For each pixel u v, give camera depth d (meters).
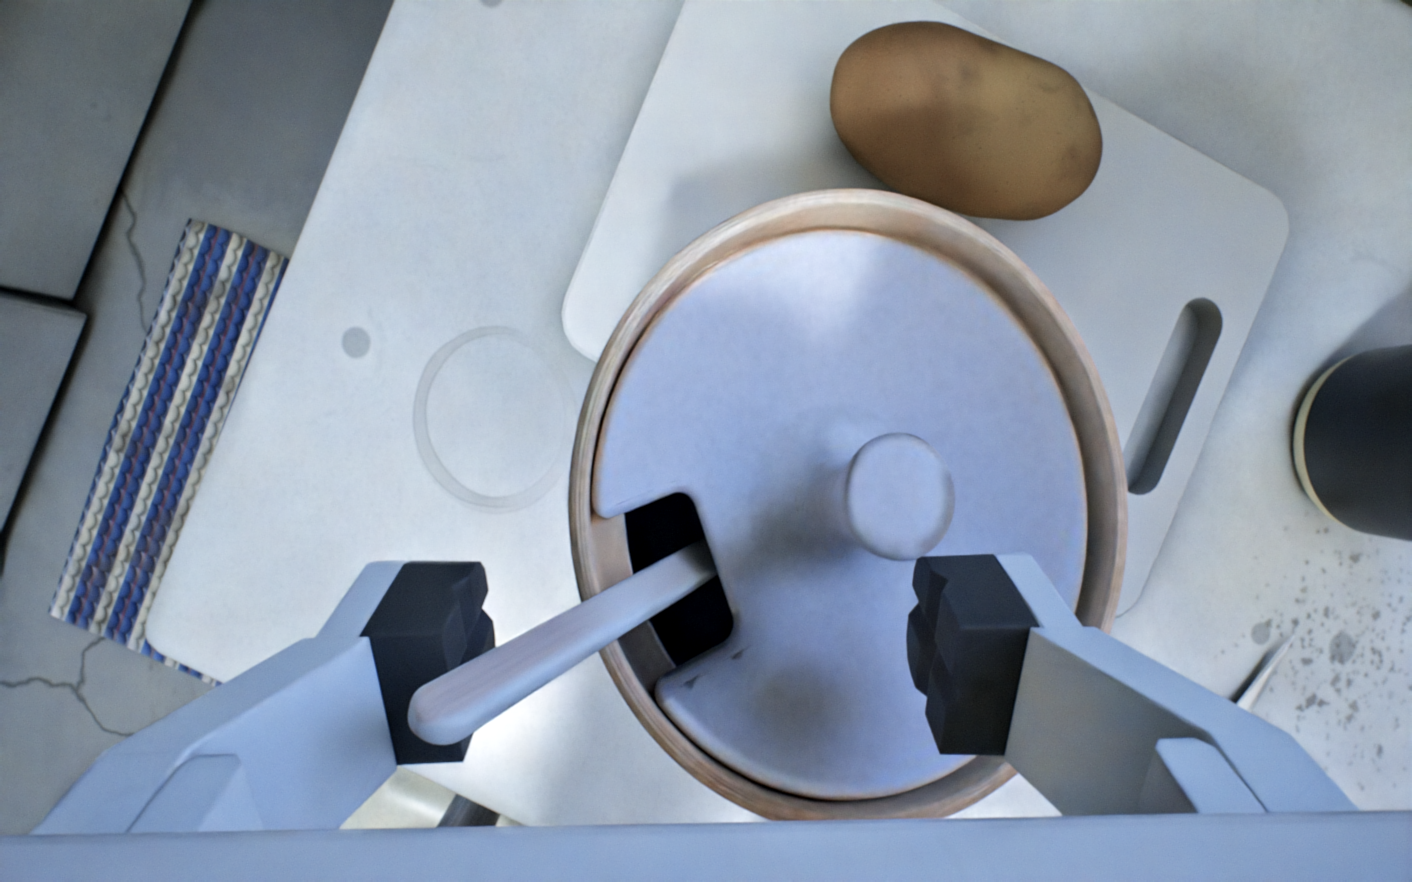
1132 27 0.348
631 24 0.337
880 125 0.287
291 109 1.149
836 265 0.118
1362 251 0.357
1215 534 0.357
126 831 0.059
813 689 0.114
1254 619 0.360
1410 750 0.365
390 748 0.087
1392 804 0.366
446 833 0.050
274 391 0.334
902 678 0.116
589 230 0.339
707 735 0.107
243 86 1.145
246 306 1.149
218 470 0.335
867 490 0.091
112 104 1.047
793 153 0.326
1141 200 0.334
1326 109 0.354
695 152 0.324
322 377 0.335
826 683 0.115
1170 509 0.339
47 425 1.146
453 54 0.333
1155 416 0.354
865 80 0.286
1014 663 0.085
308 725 0.076
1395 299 0.358
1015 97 0.275
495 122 0.335
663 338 0.113
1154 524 0.339
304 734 0.076
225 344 1.149
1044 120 0.275
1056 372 0.123
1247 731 0.067
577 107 0.337
